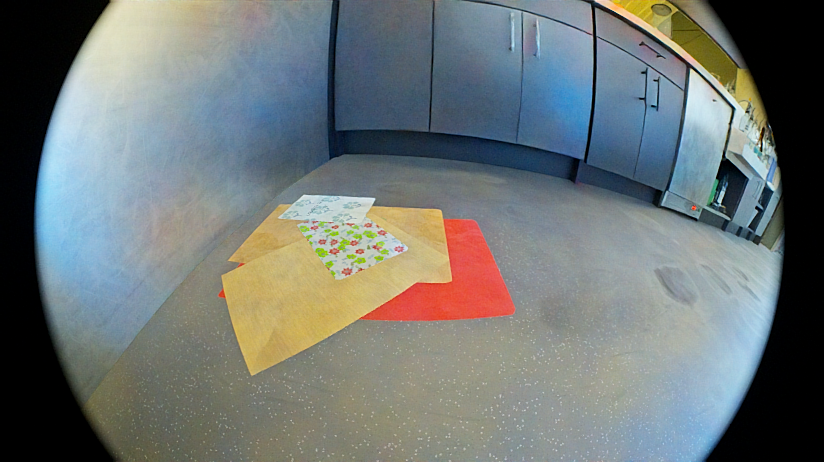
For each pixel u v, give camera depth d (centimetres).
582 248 40.9
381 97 75.8
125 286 14.2
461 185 66.7
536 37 51.0
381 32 62.3
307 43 51.6
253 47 32.6
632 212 61.7
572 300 29.0
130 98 10.8
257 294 28.3
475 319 27.6
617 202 68.9
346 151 95.1
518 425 14.9
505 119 72.9
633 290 28.5
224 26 21.9
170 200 23.9
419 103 75.3
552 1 42.6
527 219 50.8
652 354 16.5
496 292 31.4
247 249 37.1
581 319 25.6
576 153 72.5
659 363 14.7
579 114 64.5
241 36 27.5
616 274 33.0
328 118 79.5
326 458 12.0
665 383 11.8
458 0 51.6
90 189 8.0
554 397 16.7
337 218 47.2
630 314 24.1
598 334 22.6
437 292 31.6
